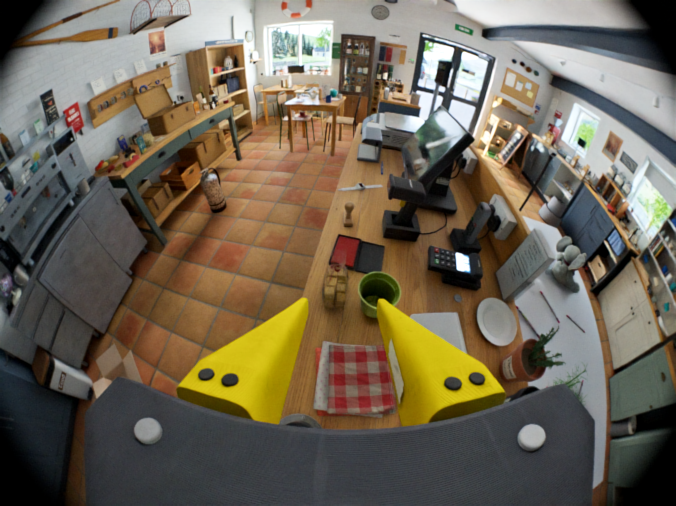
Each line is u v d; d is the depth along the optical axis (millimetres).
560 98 2084
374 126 1079
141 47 992
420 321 485
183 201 2180
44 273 484
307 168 2657
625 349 676
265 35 2885
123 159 1253
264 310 1419
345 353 428
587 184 1637
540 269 398
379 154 956
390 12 2273
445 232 701
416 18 2257
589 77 846
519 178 3127
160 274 1526
